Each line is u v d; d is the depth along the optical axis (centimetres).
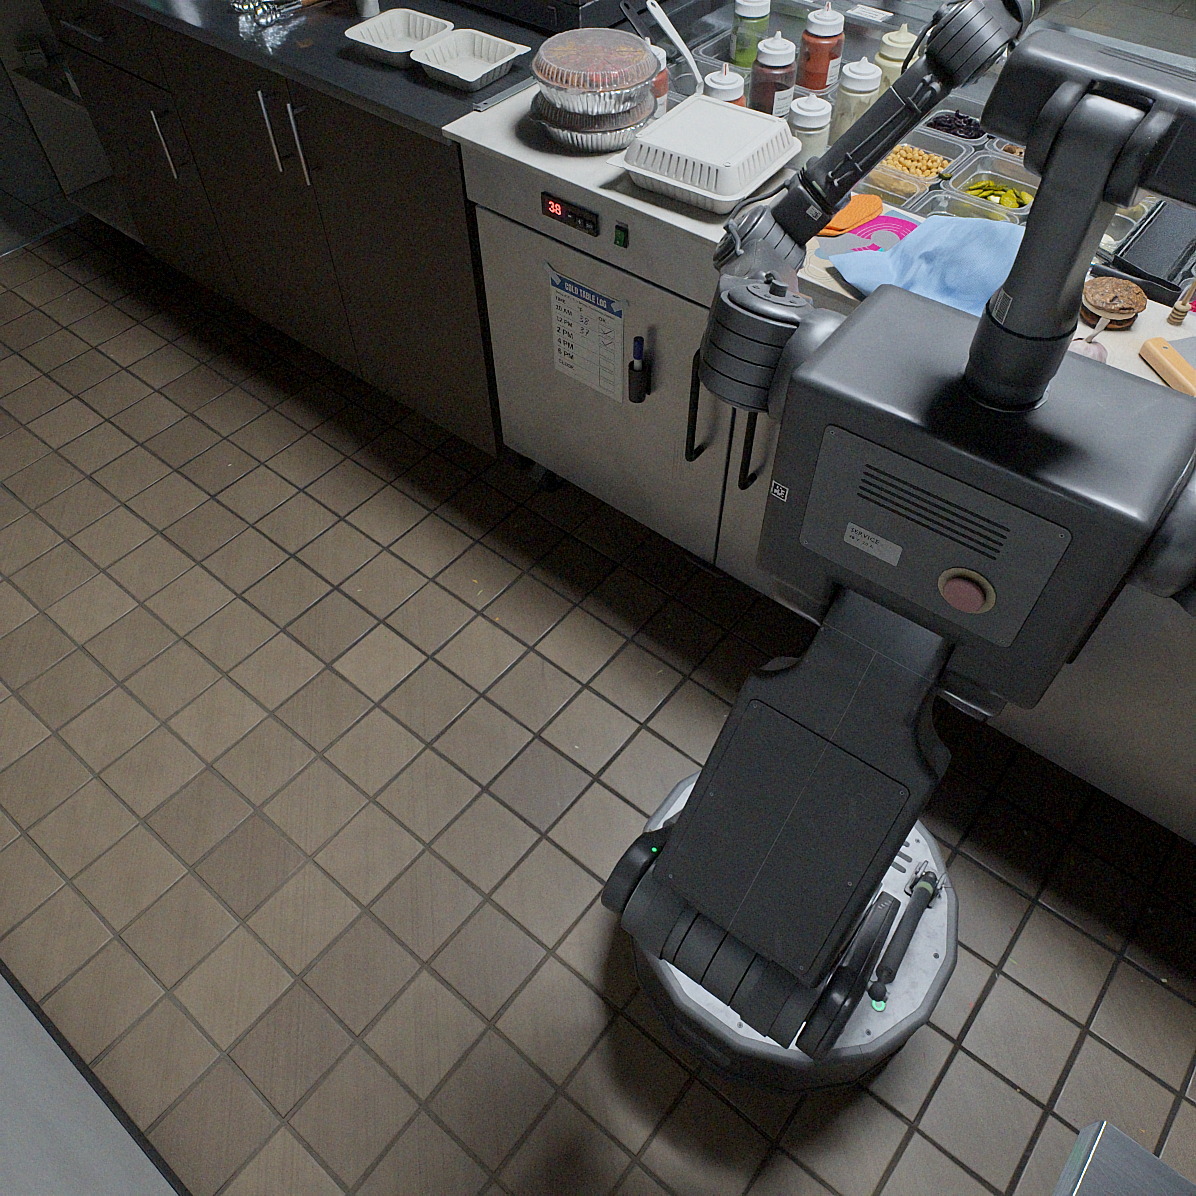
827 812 92.8
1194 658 137.4
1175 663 140.1
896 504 74.8
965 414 70.1
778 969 97.1
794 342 81.0
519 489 239.8
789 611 214.8
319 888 175.1
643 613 214.7
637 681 203.2
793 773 94.1
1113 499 64.6
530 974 165.4
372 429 254.3
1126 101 55.7
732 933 99.4
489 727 196.4
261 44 189.8
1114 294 125.9
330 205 209.1
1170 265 138.7
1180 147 54.2
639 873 104.6
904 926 127.9
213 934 169.9
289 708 199.6
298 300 246.3
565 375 192.2
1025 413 70.2
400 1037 159.0
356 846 180.2
